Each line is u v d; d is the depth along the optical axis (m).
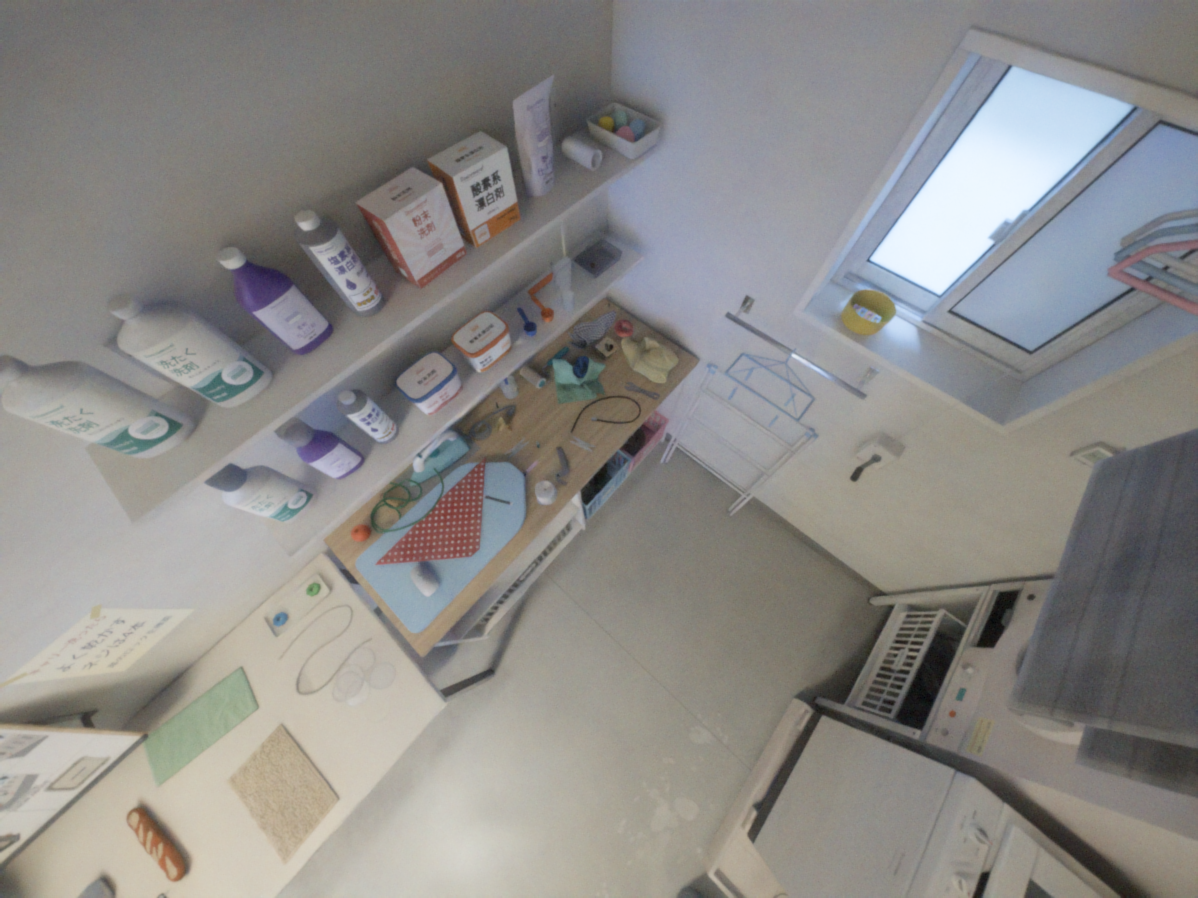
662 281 1.515
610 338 1.659
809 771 1.482
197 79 0.548
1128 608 0.338
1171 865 0.762
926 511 1.428
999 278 0.973
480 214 0.853
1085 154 0.773
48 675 0.898
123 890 1.009
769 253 1.142
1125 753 0.327
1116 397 0.837
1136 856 0.830
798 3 0.746
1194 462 0.373
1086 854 0.995
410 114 0.775
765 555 2.154
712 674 1.915
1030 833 0.930
